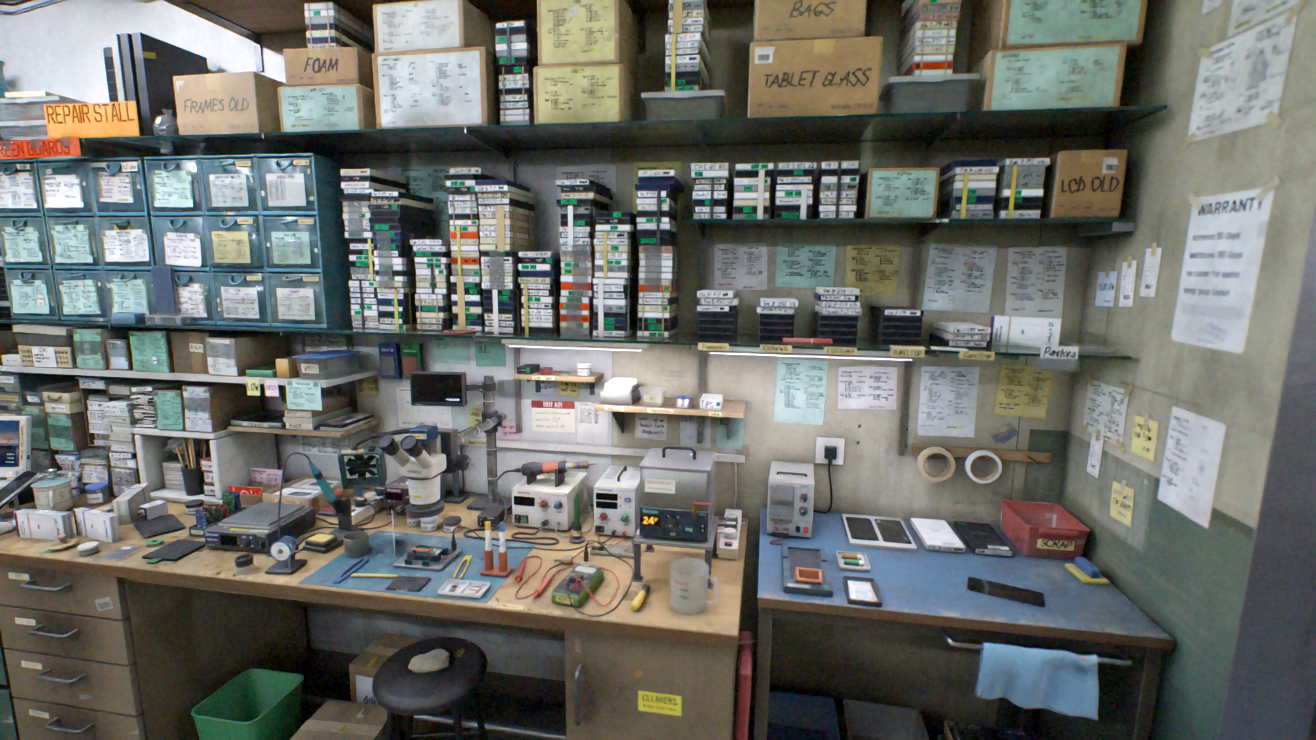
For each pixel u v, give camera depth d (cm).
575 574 148.4
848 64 145.4
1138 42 135.9
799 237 179.8
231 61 202.1
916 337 157.0
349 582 152.2
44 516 172.8
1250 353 110.5
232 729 172.9
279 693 193.8
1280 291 104.6
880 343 159.7
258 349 197.1
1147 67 144.8
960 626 133.4
